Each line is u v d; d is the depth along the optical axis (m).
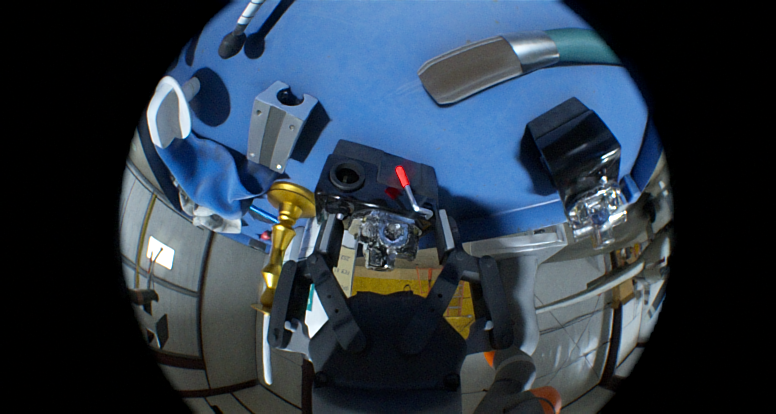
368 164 0.132
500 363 0.370
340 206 0.122
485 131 0.114
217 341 2.970
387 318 0.082
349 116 0.114
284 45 0.052
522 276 0.537
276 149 0.107
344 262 0.225
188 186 0.100
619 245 2.709
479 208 0.221
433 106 0.103
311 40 0.054
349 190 0.117
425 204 0.137
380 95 0.098
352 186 0.116
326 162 0.119
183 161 0.083
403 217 0.127
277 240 0.192
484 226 0.234
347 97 0.099
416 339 0.067
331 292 0.085
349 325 0.072
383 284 5.231
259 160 0.117
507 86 0.075
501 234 0.214
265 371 0.124
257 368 4.281
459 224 0.260
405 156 0.152
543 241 0.476
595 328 2.672
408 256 0.143
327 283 0.089
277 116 0.081
